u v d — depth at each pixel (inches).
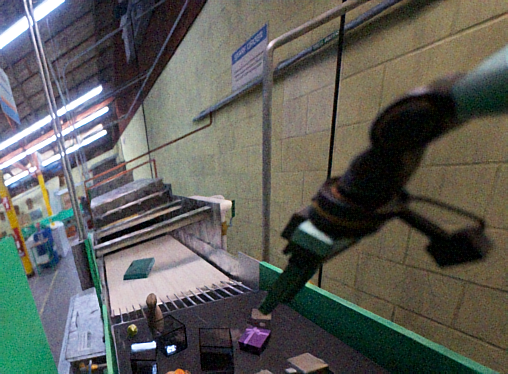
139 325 35.98
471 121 32.44
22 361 11.98
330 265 57.72
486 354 35.51
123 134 316.20
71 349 59.01
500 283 32.86
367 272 49.68
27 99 292.53
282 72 58.48
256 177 77.27
